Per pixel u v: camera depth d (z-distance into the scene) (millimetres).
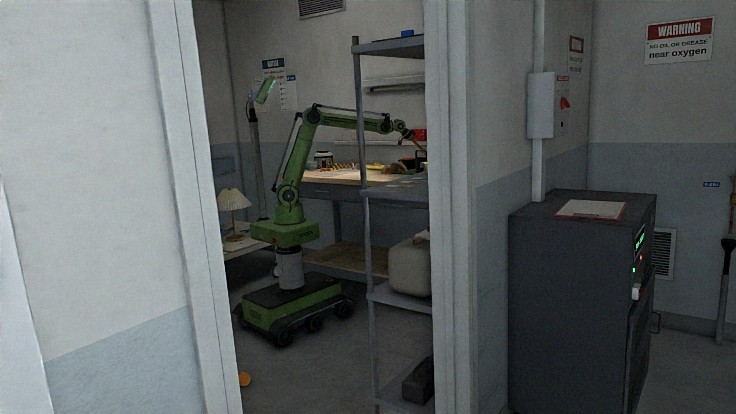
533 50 1994
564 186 2546
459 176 1570
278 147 4451
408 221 3768
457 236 1619
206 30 4389
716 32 2434
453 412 1763
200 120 759
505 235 1907
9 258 425
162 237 736
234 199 3796
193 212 762
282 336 2854
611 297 1745
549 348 1924
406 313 3233
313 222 3017
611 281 1734
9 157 571
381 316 3208
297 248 3053
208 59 4429
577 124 2657
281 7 4087
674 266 2755
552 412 1972
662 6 2542
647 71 2640
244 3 4333
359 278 3403
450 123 1551
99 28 640
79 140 631
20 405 441
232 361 849
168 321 756
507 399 2086
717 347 2604
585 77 2715
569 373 1896
